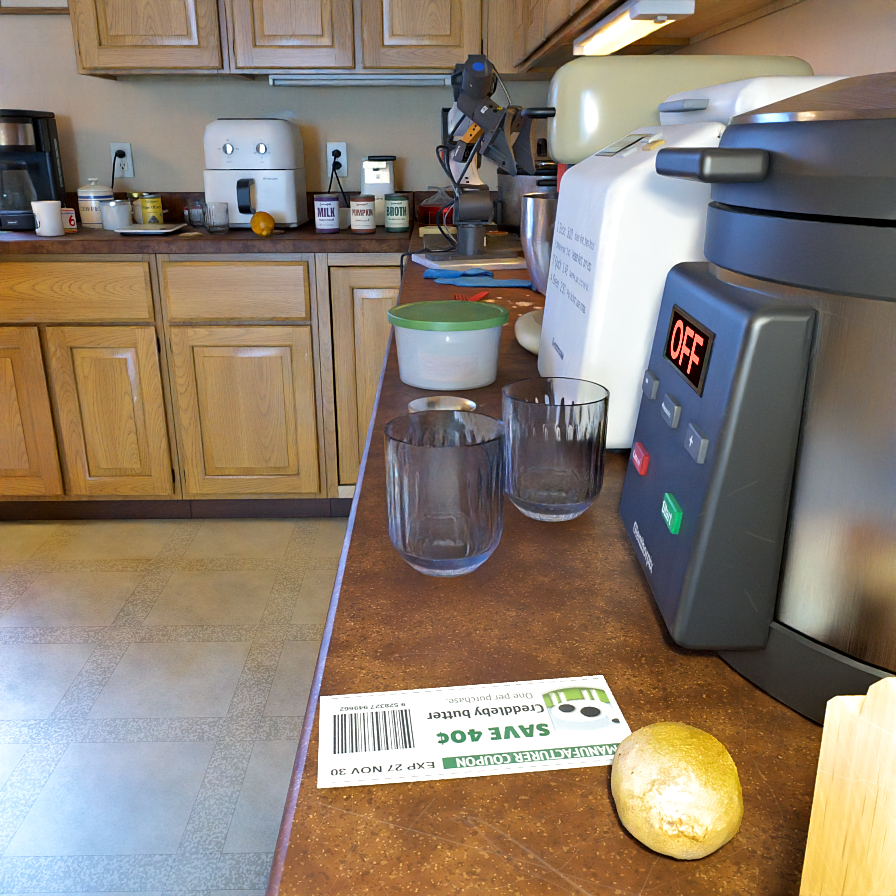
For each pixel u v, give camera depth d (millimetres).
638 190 652
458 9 2559
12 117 2599
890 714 132
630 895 306
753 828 336
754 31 1525
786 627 387
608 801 349
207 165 2636
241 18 2548
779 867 317
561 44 1879
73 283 2502
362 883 311
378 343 2602
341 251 2474
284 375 2608
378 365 2625
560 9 1620
